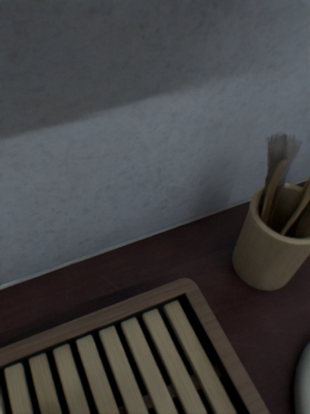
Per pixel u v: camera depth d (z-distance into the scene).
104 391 0.323
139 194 0.415
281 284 0.417
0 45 0.243
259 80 0.354
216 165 0.428
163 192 0.429
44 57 0.260
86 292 0.435
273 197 0.370
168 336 0.349
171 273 0.446
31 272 0.448
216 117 0.370
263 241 0.368
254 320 0.409
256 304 0.420
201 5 0.275
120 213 0.428
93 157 0.347
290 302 0.420
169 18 0.274
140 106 0.324
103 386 0.325
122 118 0.326
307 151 0.479
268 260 0.381
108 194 0.395
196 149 0.394
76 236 0.429
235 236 0.474
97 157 0.349
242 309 0.417
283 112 0.403
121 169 0.374
